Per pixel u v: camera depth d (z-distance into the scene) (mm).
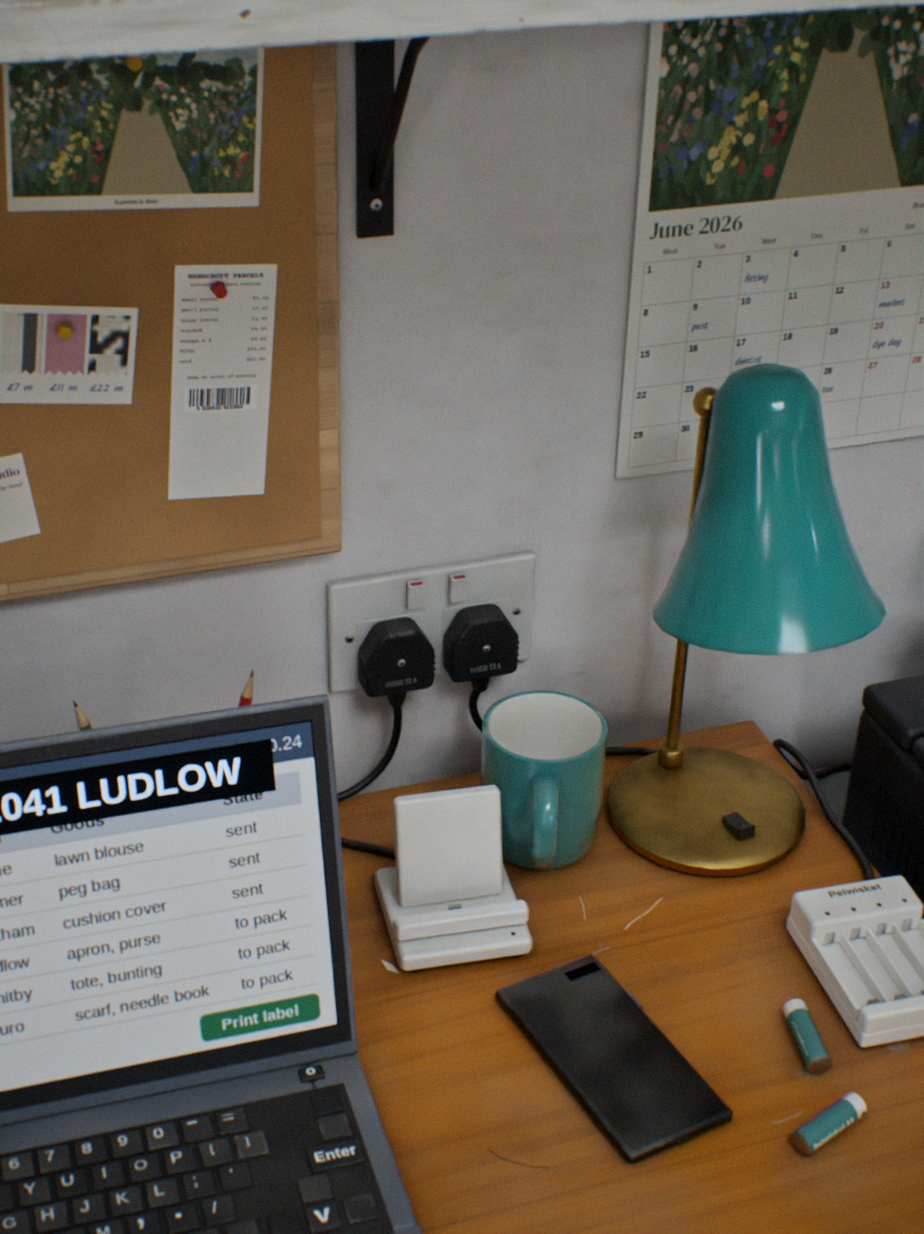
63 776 952
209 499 1130
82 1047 994
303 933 1015
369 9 697
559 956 1143
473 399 1174
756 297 1201
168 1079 1015
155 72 985
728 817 1232
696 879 1209
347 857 1219
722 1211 977
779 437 1062
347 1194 961
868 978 1102
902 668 1427
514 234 1124
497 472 1209
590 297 1164
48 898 967
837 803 1381
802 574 1076
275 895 1004
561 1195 984
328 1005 1031
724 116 1125
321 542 1175
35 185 994
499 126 1084
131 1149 982
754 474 1069
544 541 1250
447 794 1136
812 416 1069
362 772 1301
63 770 951
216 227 1042
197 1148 985
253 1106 1012
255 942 1008
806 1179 997
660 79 1098
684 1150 1012
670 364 1205
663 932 1164
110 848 970
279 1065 1033
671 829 1228
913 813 1237
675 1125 1016
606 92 1096
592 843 1224
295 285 1076
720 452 1082
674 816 1239
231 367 1088
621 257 1157
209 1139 991
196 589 1178
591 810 1200
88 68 972
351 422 1153
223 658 1212
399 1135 1016
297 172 1041
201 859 986
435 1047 1074
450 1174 994
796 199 1173
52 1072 993
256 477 1132
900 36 1137
